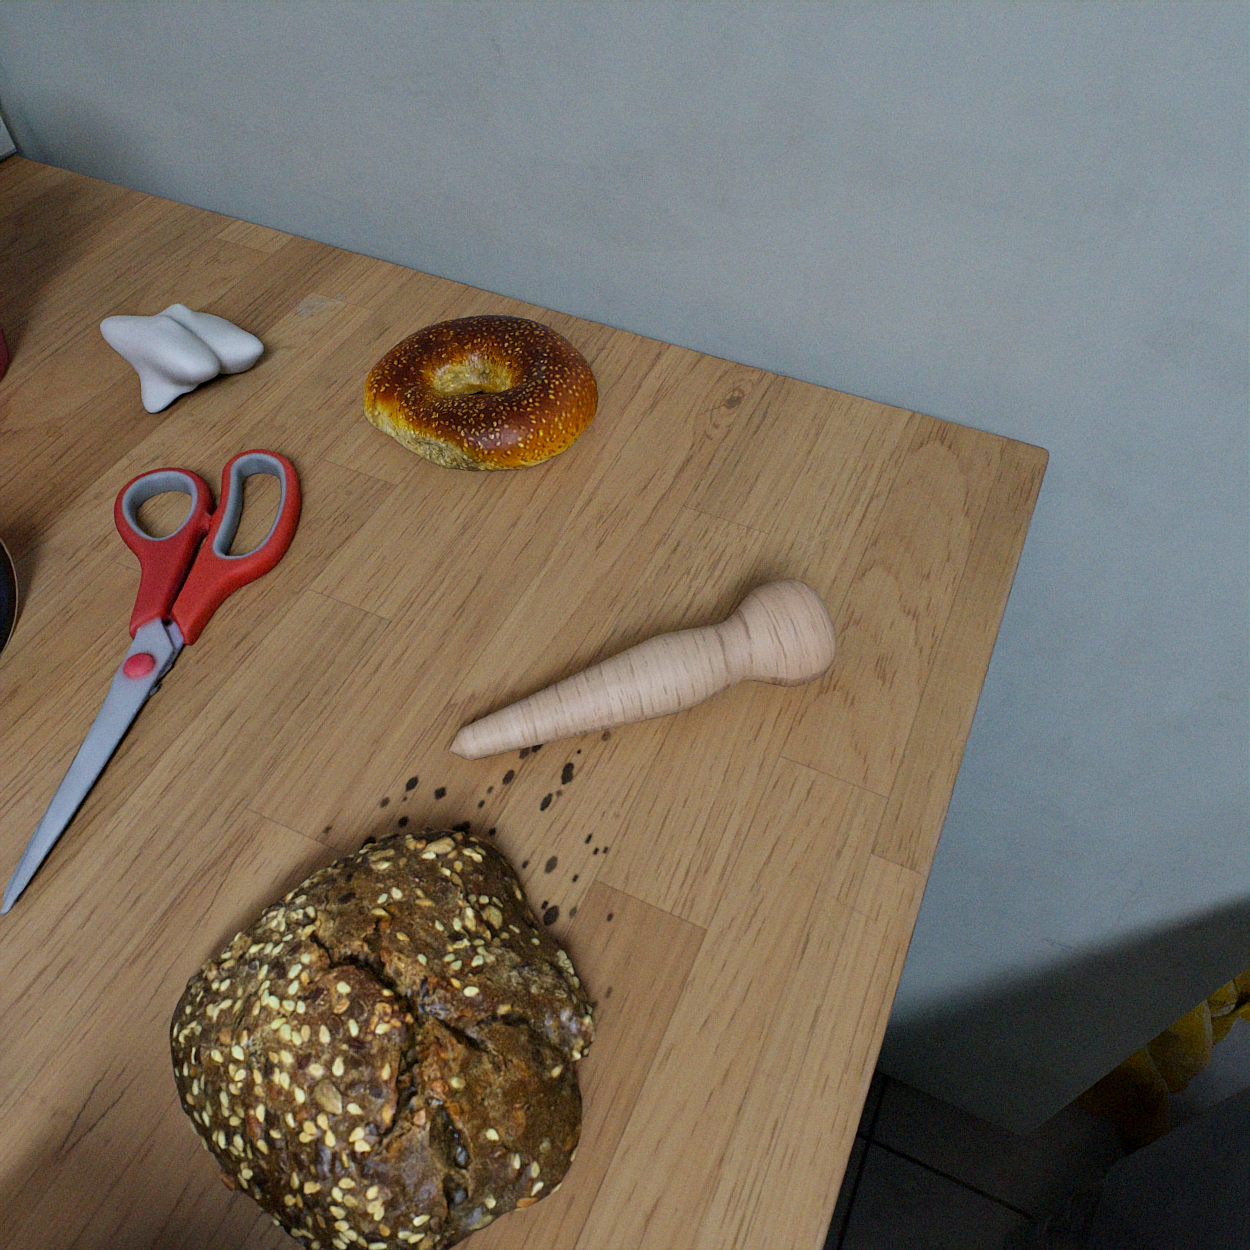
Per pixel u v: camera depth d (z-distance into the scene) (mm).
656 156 484
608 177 502
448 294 552
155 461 467
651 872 342
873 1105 1141
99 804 357
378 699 385
